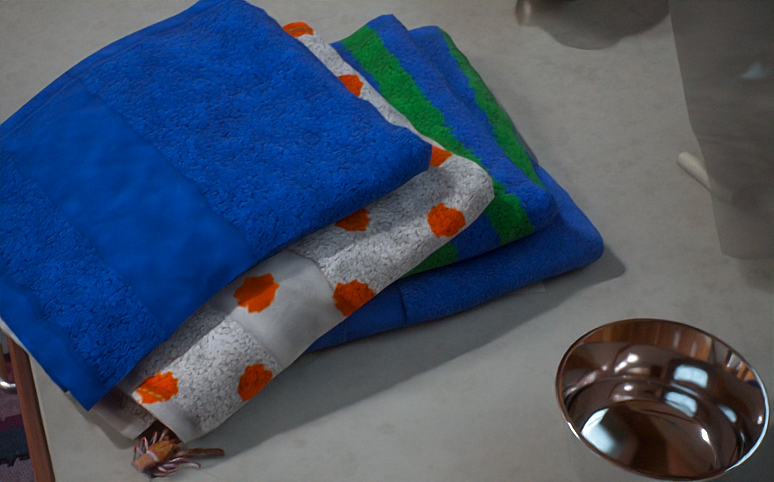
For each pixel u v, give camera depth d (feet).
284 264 1.716
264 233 1.692
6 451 5.240
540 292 1.882
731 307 1.880
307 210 1.714
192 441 1.686
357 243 1.740
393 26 2.107
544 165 2.059
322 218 1.717
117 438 1.684
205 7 1.991
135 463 1.645
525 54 2.240
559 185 1.969
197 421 1.649
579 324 1.846
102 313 1.668
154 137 1.789
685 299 1.886
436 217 1.779
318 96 1.846
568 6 2.335
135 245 1.696
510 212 1.843
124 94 1.851
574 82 2.196
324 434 1.702
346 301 1.719
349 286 1.722
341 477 1.660
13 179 1.820
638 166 2.067
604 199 2.014
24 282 1.724
